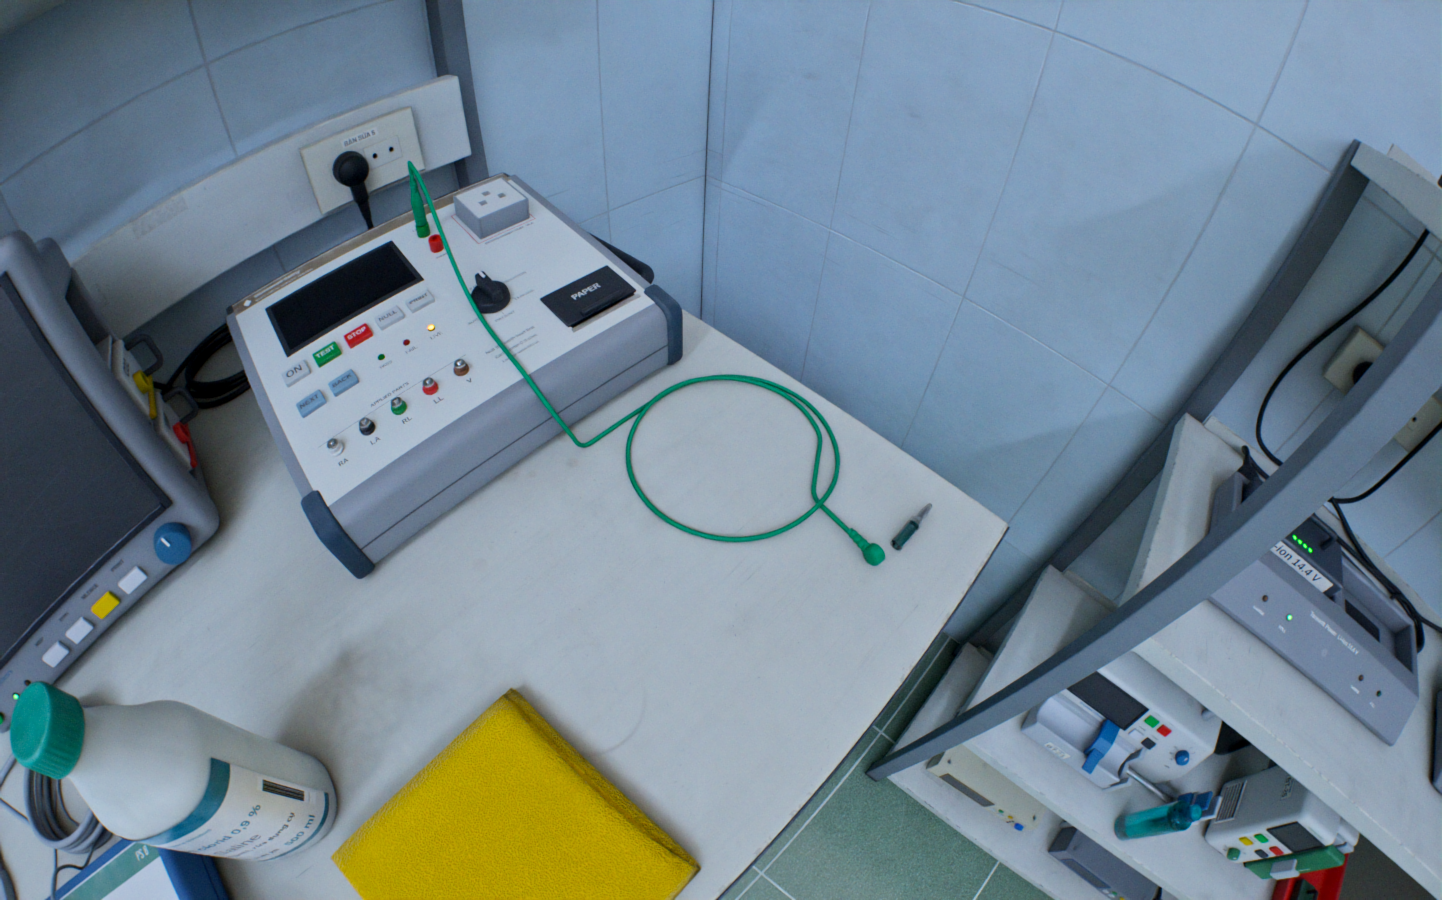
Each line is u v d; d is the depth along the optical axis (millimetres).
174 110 307
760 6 685
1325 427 223
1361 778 275
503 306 396
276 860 202
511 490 389
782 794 275
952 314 806
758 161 882
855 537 373
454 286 402
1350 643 324
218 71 321
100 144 259
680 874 235
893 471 426
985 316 767
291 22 349
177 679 257
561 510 382
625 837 242
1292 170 365
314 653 293
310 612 310
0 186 183
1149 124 457
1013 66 525
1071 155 546
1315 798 404
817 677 320
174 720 146
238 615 297
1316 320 421
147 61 254
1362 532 463
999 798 876
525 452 395
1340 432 205
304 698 273
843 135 747
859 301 920
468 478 363
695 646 328
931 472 428
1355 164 278
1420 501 381
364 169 429
